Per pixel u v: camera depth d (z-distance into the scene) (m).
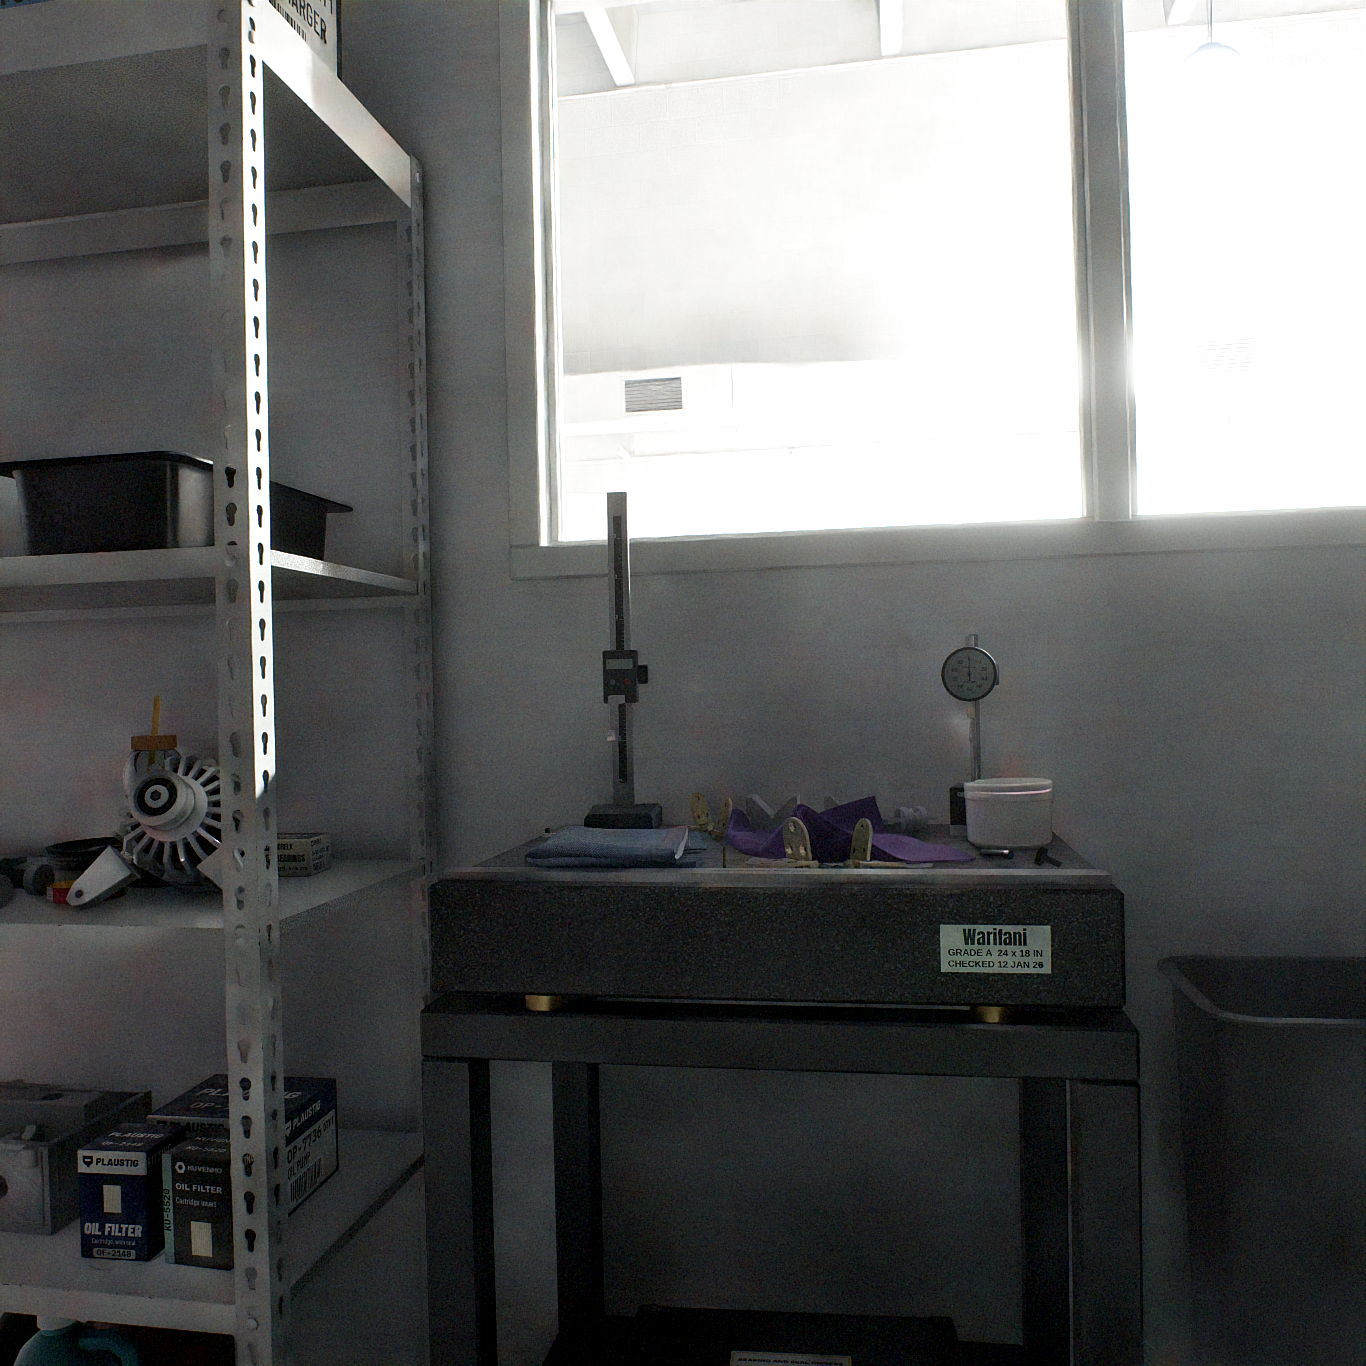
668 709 1.542
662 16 8.144
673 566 1.534
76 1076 1.705
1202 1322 1.264
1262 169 7.436
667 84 8.092
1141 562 1.434
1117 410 1.466
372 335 1.615
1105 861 1.443
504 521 1.582
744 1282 1.527
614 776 1.415
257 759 1.132
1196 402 7.518
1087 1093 0.946
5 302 1.722
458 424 1.593
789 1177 1.515
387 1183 1.421
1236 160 7.465
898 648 1.488
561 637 1.568
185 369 1.668
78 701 1.701
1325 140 7.366
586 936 1.022
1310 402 7.392
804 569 1.509
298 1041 1.640
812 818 1.083
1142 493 7.581
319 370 1.630
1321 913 1.398
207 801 1.263
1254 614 1.410
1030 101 7.696
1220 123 7.481
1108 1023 0.956
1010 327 7.727
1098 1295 0.945
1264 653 1.408
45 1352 1.270
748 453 8.031
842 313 7.927
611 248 8.217
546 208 1.615
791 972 0.989
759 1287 1.523
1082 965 0.946
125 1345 1.282
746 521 8.052
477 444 1.588
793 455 7.992
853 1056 0.980
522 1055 1.033
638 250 8.182
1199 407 7.515
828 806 1.332
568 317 8.276
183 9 1.142
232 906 1.132
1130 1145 0.940
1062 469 7.671
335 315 1.625
